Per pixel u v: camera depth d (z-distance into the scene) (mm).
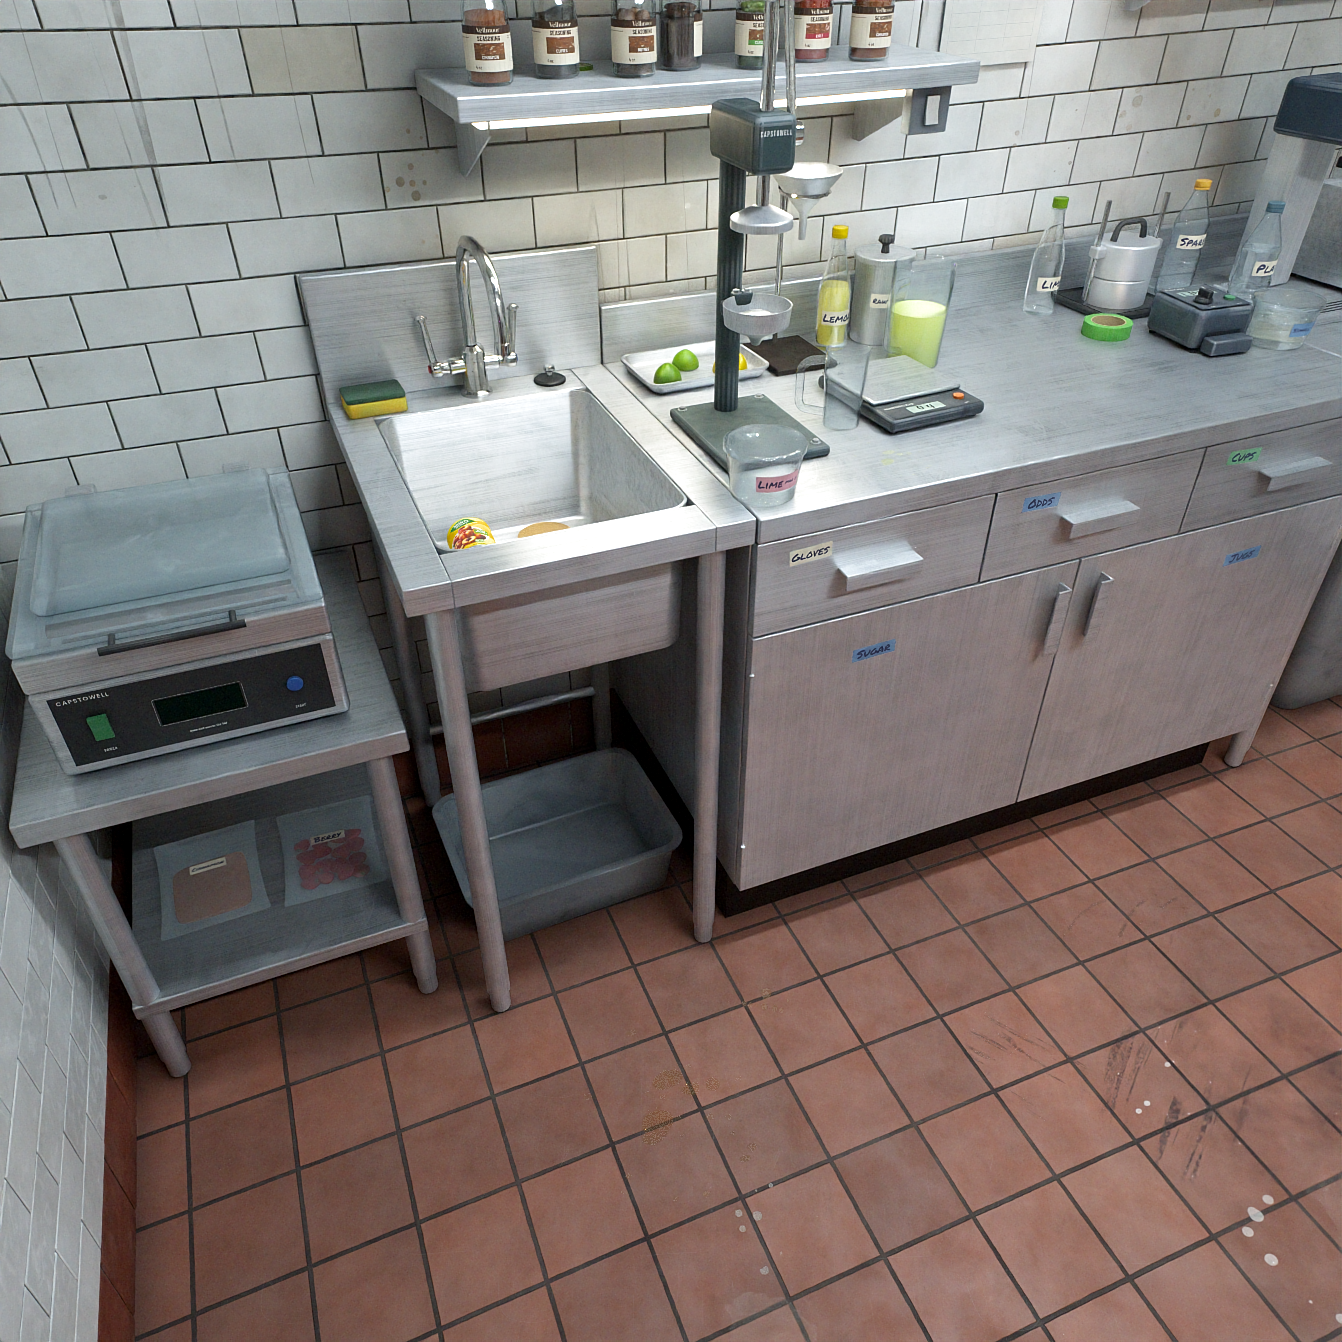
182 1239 1556
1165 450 1655
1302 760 2387
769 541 1452
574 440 1843
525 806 2186
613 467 1745
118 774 1434
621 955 1953
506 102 1383
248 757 1461
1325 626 2373
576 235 1771
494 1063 1776
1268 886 2089
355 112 1554
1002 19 1846
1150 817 2241
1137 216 2194
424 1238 1551
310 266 1643
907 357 1814
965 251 2080
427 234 1681
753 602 1514
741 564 1517
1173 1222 1571
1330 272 2173
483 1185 1612
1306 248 2208
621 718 2416
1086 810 2258
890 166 1921
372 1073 1763
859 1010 1857
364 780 2044
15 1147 1196
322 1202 1595
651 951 1960
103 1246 1410
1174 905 2049
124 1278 1466
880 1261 1524
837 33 1757
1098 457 1607
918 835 2115
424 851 2166
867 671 1683
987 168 2000
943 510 1551
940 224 2026
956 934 1991
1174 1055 1790
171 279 1582
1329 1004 1873
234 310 1637
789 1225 1563
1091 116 2025
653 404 1743
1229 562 1886
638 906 2046
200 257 1581
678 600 1561
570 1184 1612
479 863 1623
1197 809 2261
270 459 1782
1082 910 2038
